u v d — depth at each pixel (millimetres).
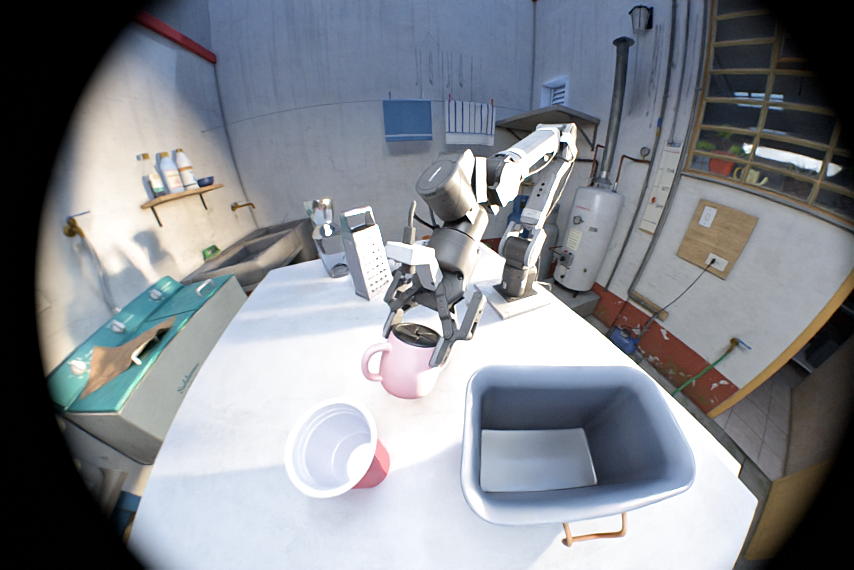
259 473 165
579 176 1490
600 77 973
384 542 133
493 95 1566
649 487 88
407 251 169
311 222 1618
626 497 86
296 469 120
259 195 1352
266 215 1464
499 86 1526
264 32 677
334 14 797
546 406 201
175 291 559
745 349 566
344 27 887
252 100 936
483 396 189
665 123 742
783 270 378
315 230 524
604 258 1461
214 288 595
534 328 419
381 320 446
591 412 208
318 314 461
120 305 316
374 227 461
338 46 965
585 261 1338
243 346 352
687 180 756
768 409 564
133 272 387
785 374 678
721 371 689
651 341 1165
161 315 424
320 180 1513
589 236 1239
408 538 139
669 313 1022
